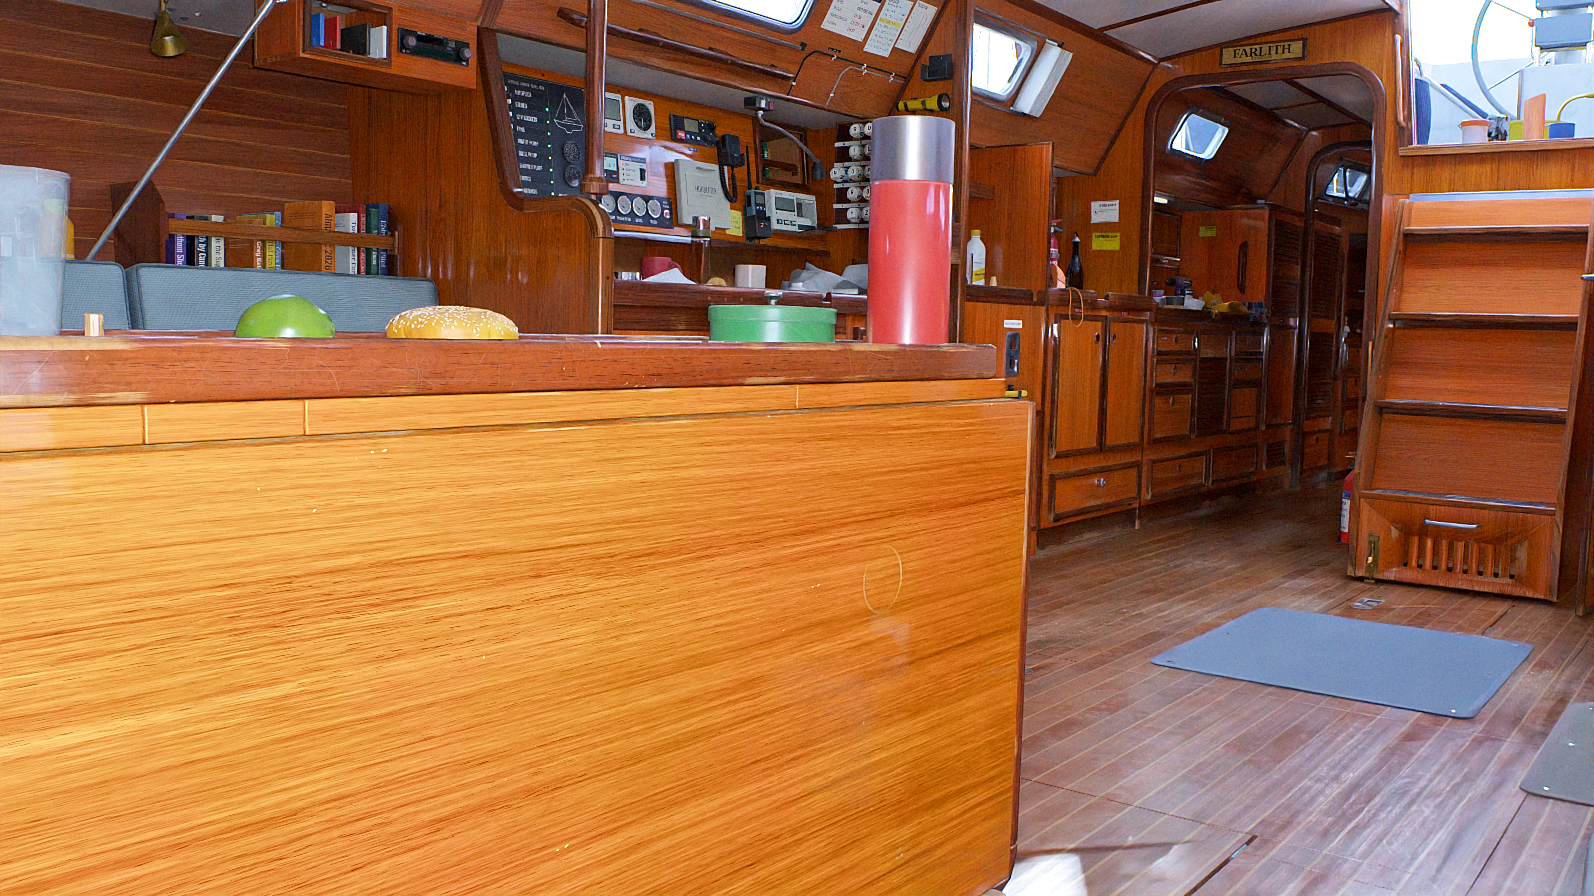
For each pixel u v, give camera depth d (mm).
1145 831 2022
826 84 3804
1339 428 7248
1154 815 2092
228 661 664
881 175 1292
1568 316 4003
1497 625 3558
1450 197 4440
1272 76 4814
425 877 772
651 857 928
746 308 1363
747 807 1011
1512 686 2915
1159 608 3709
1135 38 4794
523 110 3281
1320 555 4689
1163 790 2208
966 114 3924
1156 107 5099
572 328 2768
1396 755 2412
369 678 732
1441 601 3885
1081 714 2650
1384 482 4288
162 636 635
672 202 3702
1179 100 5430
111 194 2715
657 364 928
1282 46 4775
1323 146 6581
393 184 3131
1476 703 2757
